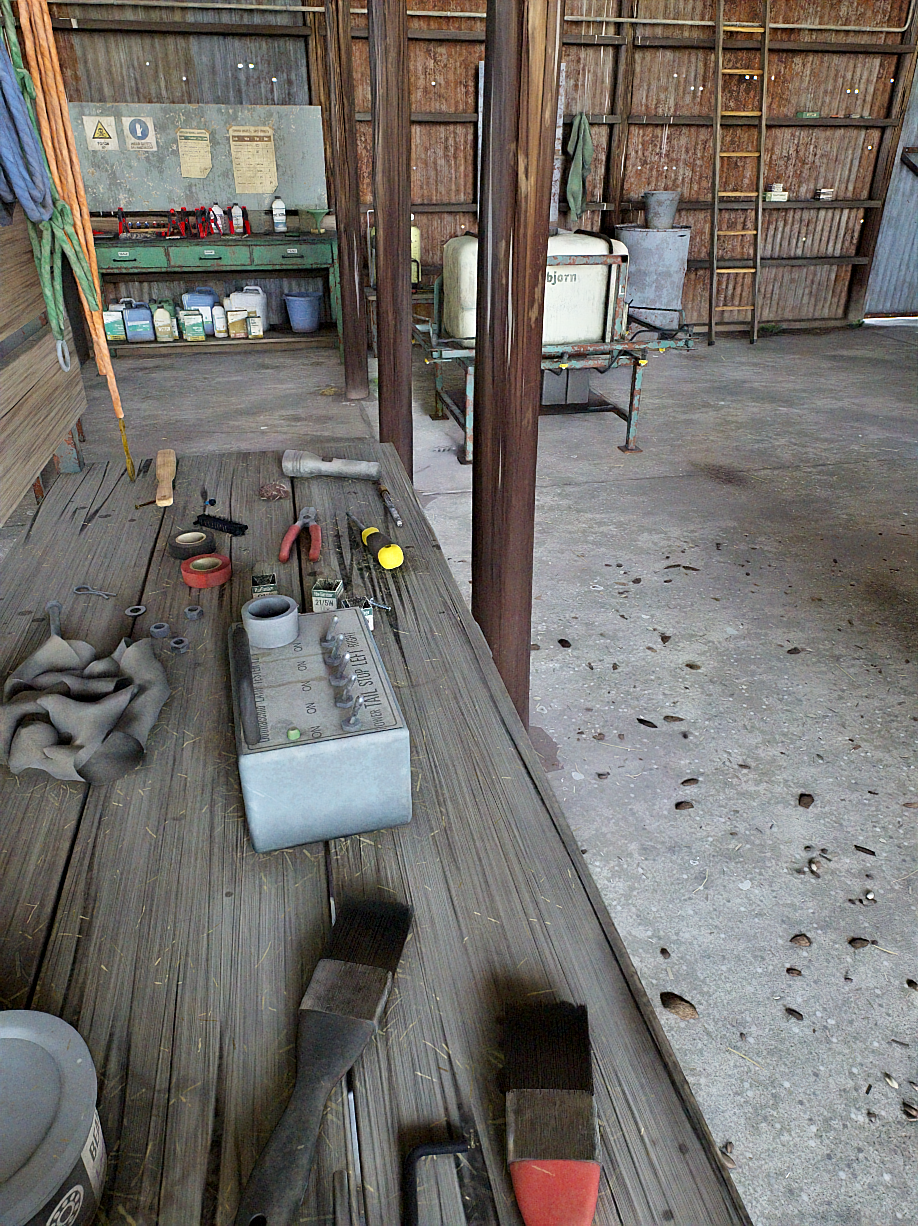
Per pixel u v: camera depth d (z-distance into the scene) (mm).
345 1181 429
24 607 1001
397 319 3253
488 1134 461
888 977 1517
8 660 895
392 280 3180
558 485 3814
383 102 2899
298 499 1319
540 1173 430
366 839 661
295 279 6438
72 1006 530
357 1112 472
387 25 2784
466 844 656
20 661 893
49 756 714
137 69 5598
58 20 5271
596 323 4072
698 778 2004
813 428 4613
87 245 1278
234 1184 438
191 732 784
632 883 1713
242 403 5062
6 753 726
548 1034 500
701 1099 1320
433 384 5497
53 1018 434
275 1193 421
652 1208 429
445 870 632
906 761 2062
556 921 590
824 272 7335
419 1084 486
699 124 6482
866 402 5108
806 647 2543
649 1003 533
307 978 549
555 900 607
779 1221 1169
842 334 7091
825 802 1930
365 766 629
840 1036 1415
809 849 1796
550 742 2125
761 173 6336
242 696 593
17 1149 379
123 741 769
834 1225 1164
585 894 612
